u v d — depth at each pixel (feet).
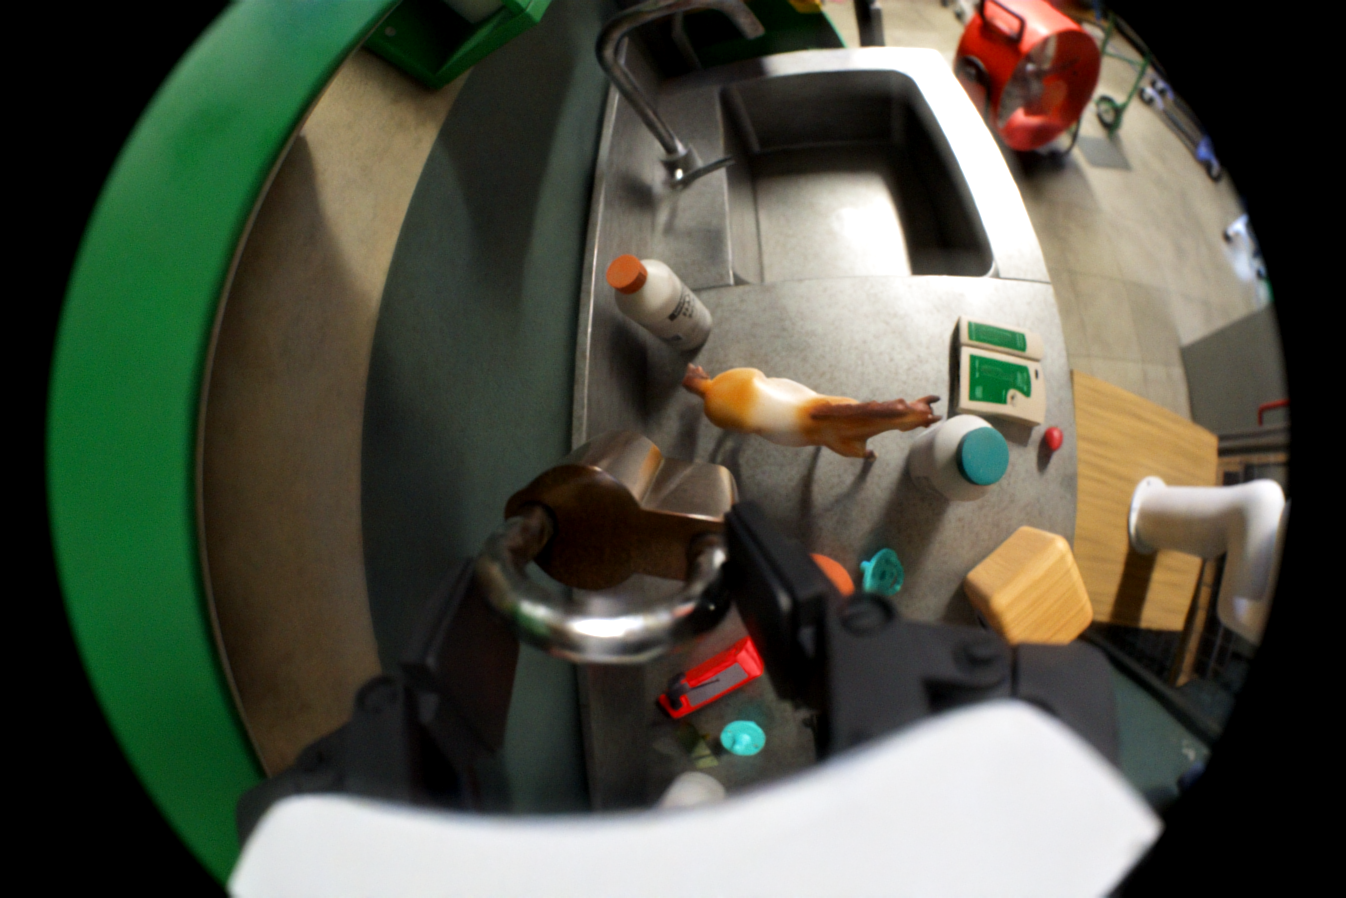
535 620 0.218
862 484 1.216
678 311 1.201
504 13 0.445
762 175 2.022
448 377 0.796
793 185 1.944
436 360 0.762
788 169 1.956
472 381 0.863
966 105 0.977
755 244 1.925
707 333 1.434
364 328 0.586
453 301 0.790
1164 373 1.971
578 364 1.199
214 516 0.309
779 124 1.753
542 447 1.101
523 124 0.898
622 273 1.042
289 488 0.451
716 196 1.472
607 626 0.219
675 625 0.232
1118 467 1.079
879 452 1.198
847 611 0.182
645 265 1.104
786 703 1.249
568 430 1.212
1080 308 2.632
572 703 1.143
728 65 1.479
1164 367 1.965
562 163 1.099
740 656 1.147
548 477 0.364
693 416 1.464
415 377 0.713
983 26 1.258
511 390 0.986
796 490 1.304
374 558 0.608
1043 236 2.796
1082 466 1.199
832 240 1.854
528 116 0.909
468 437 0.856
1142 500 0.949
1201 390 1.450
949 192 1.256
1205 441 0.690
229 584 0.317
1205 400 1.391
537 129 0.958
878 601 0.184
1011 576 0.757
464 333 0.831
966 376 1.011
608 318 1.287
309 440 0.492
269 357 0.405
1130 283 2.172
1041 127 2.228
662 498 0.392
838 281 1.269
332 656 0.477
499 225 0.892
